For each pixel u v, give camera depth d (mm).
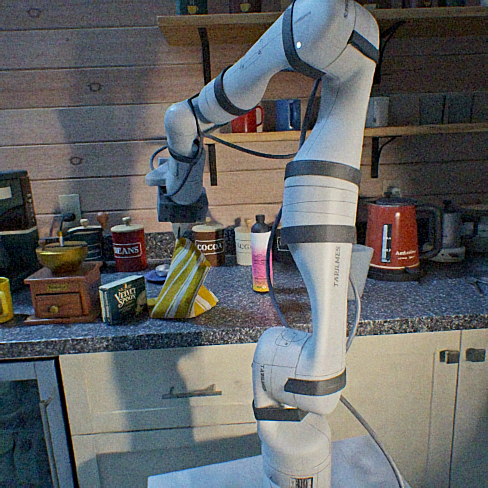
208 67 1356
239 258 1365
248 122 1262
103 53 1338
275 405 522
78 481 1002
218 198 1458
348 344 582
